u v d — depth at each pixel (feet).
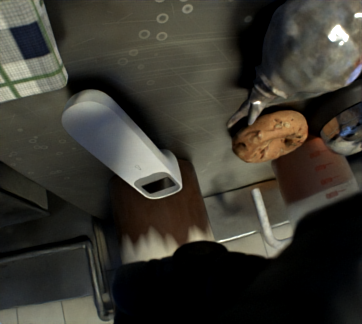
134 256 0.841
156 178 0.735
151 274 0.192
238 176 1.441
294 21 0.362
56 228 1.632
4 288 1.482
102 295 1.514
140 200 0.882
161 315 0.216
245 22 0.455
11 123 0.542
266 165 1.386
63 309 1.478
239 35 0.485
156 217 0.854
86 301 1.499
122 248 0.894
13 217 1.304
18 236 1.611
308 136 1.132
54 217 1.659
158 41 0.455
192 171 1.016
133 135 0.565
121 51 0.455
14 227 1.634
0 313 1.459
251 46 0.522
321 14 0.337
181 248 0.220
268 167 1.434
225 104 0.718
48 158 0.736
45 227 1.634
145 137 0.614
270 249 1.596
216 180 1.401
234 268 0.184
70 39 0.396
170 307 0.190
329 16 0.332
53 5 0.330
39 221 1.649
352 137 0.770
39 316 1.458
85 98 0.468
